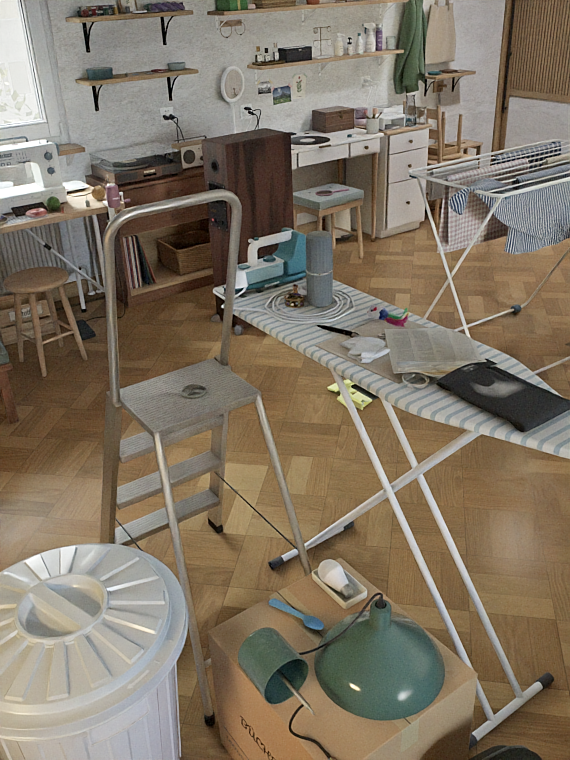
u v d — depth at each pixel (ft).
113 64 14.030
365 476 9.486
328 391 11.428
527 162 11.215
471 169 11.263
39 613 5.109
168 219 14.225
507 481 9.280
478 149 19.541
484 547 8.252
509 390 5.244
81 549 5.669
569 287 14.649
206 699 6.368
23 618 5.051
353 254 16.827
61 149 13.691
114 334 5.795
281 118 16.558
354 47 16.954
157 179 13.862
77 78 13.753
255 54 15.617
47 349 13.119
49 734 4.454
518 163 11.123
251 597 7.731
